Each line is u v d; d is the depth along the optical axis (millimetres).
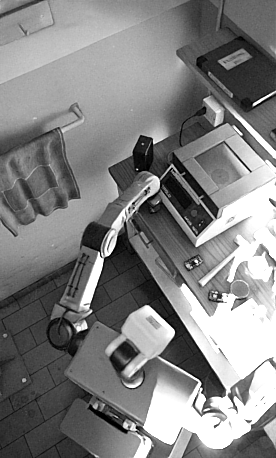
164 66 1620
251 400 1036
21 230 1963
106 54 1423
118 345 845
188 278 1551
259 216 1660
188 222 1565
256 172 1481
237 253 1589
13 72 1284
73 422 1030
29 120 1468
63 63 1357
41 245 2164
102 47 1391
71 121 1582
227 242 1613
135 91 1642
